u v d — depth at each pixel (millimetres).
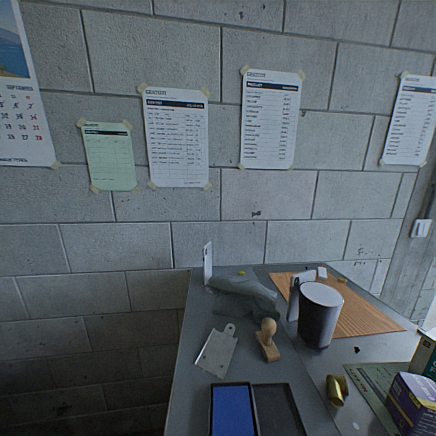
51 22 446
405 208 738
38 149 514
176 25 478
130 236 624
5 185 532
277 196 652
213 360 328
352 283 598
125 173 561
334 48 542
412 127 640
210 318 435
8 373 718
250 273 654
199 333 391
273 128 580
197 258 682
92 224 596
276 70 538
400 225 760
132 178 568
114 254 634
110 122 521
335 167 650
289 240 711
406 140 651
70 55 468
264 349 338
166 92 515
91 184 561
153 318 732
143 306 710
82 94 497
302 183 650
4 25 434
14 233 573
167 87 515
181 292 714
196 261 685
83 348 730
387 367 323
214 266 704
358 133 625
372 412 260
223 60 514
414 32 558
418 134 650
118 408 851
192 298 509
